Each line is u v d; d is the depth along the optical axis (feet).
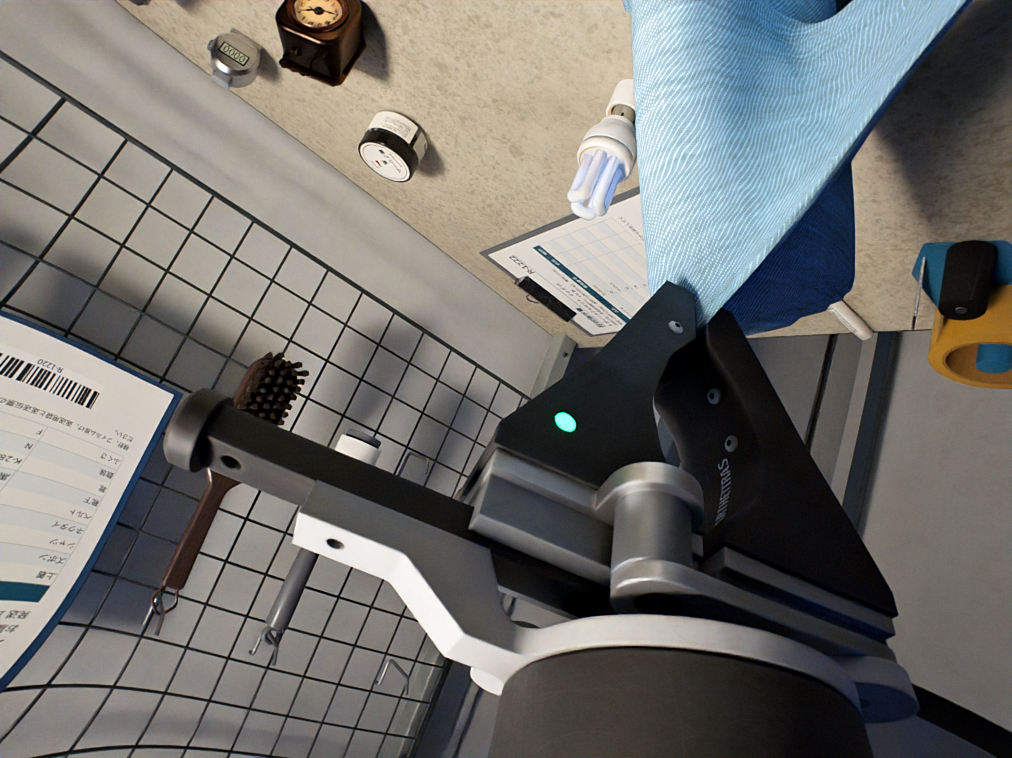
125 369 1.811
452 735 2.871
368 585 2.617
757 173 0.573
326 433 2.485
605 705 0.228
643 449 0.359
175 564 1.826
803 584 0.342
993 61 1.109
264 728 2.328
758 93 0.617
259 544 2.322
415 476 2.753
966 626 4.284
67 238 1.896
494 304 3.023
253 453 0.286
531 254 2.449
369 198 2.586
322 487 0.287
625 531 0.285
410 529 0.291
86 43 1.937
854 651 0.270
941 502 4.766
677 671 0.229
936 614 4.434
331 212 2.481
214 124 2.176
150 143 2.040
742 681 0.225
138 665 2.045
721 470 0.443
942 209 1.426
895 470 5.173
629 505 0.295
